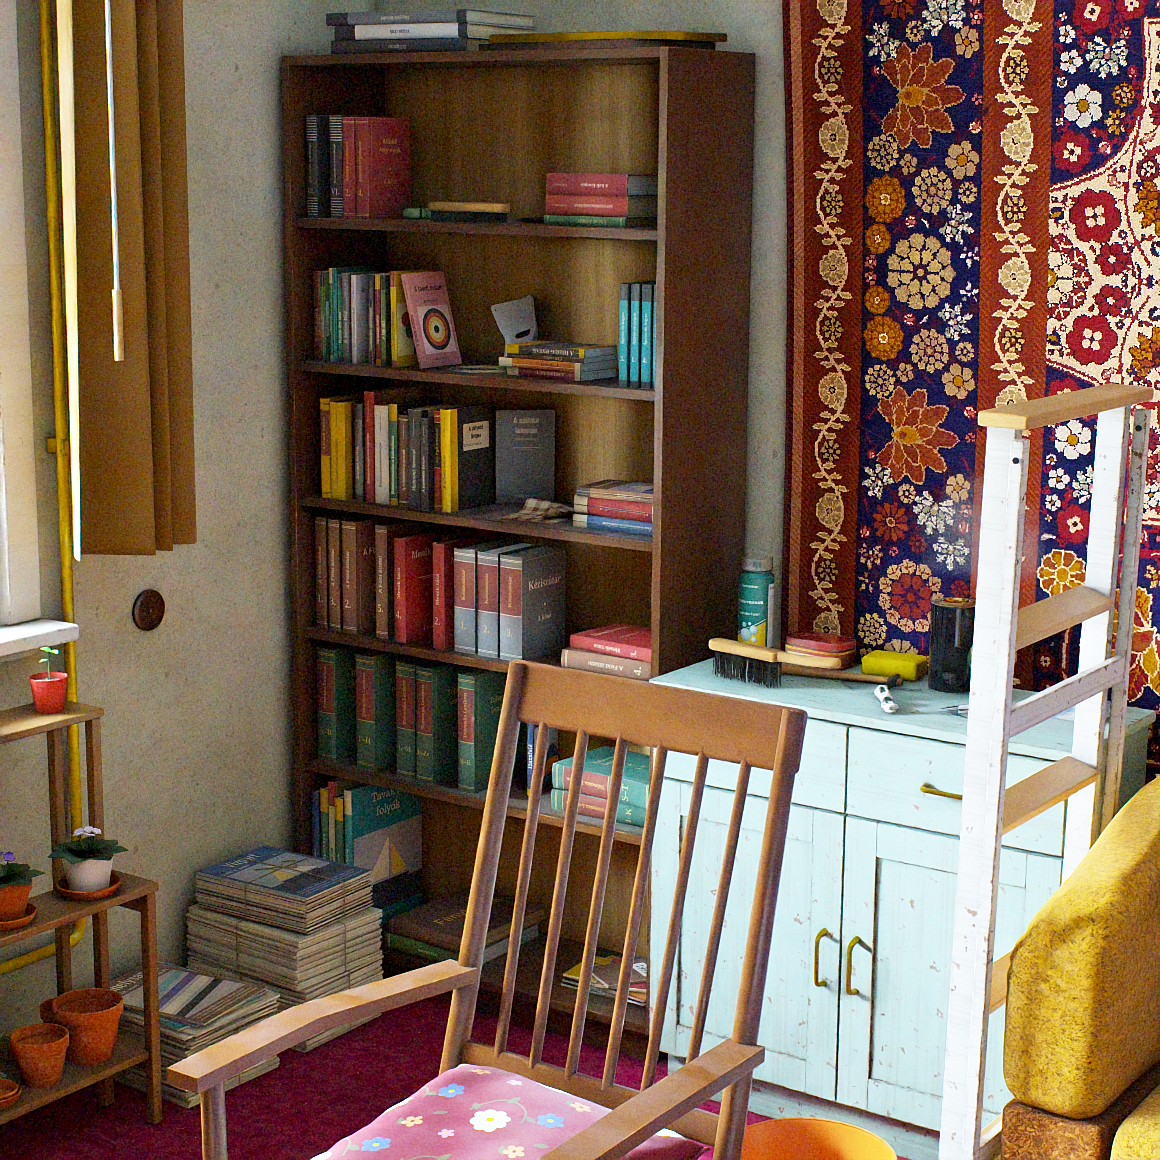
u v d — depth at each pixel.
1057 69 3.737
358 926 4.356
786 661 3.859
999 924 3.614
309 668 4.610
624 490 4.137
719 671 3.977
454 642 4.384
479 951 3.024
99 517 3.869
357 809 4.609
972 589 3.976
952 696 3.846
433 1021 4.431
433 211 4.246
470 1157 2.630
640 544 4.045
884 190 3.967
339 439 4.462
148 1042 3.928
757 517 4.245
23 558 3.980
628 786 4.194
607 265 4.331
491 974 4.449
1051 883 3.541
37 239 3.937
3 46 3.808
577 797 2.965
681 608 4.087
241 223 4.354
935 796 3.640
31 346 3.955
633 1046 4.263
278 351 4.485
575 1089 2.911
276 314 4.467
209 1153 2.683
